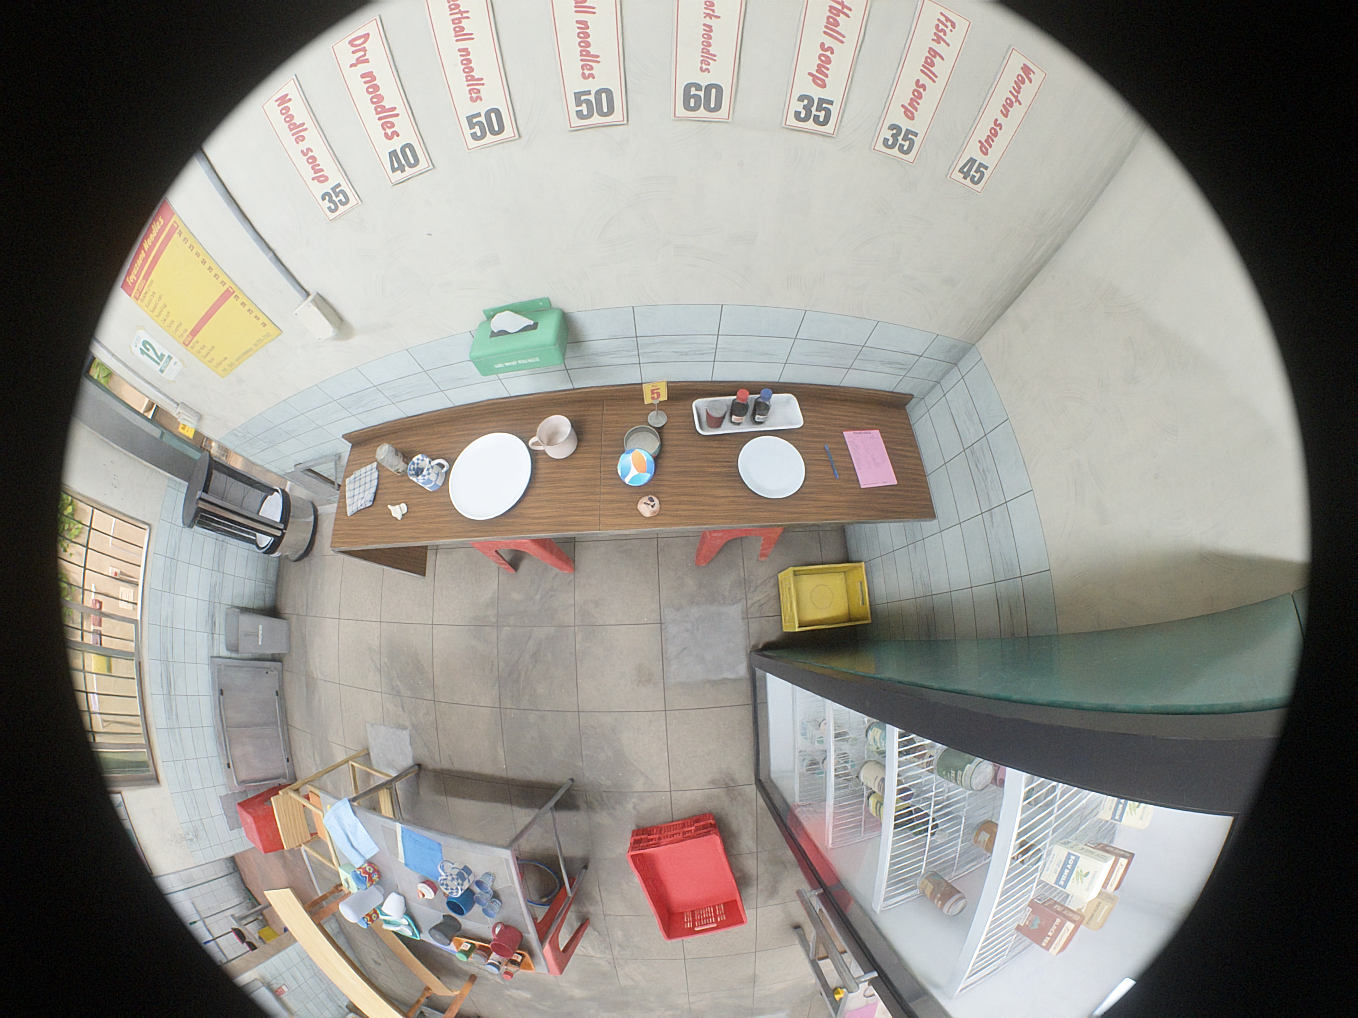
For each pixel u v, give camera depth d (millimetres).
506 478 942
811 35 124
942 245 461
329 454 1017
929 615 1076
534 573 1649
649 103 262
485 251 484
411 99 140
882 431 1022
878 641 1276
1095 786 113
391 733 1413
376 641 1527
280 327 418
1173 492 237
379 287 471
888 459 995
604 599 1631
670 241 533
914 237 463
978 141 207
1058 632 542
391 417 920
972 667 474
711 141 333
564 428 965
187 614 724
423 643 1543
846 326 747
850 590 1614
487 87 175
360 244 354
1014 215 320
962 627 904
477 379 852
